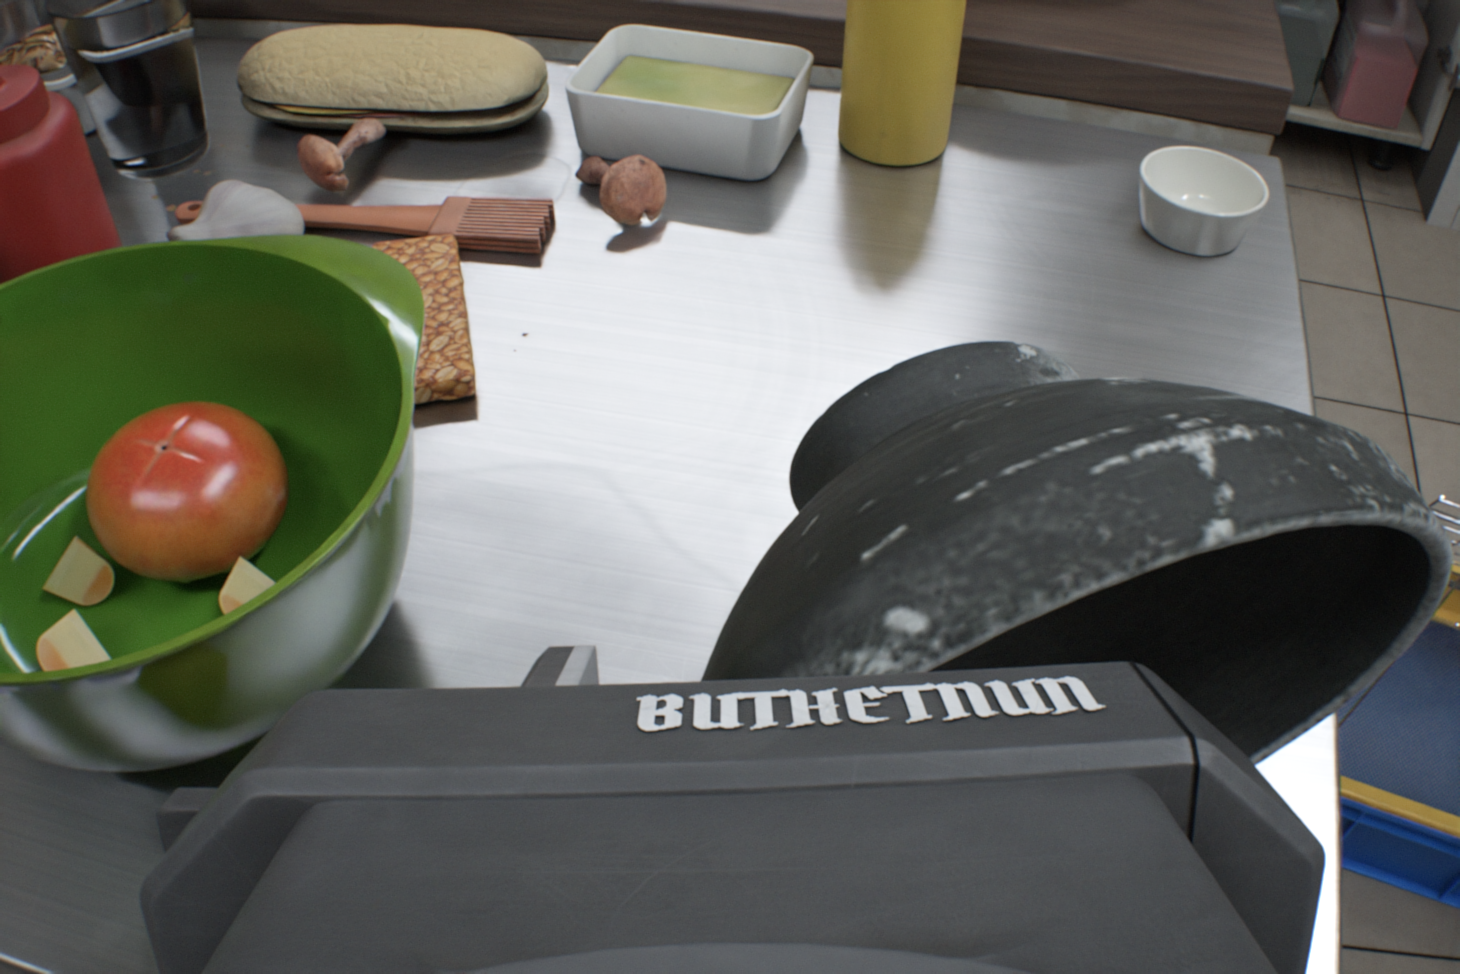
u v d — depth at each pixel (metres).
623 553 0.547
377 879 0.108
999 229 0.708
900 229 0.705
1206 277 0.684
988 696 0.138
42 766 0.467
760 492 0.571
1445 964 1.289
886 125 0.724
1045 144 0.770
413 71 0.727
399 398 0.466
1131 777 0.123
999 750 0.125
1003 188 0.735
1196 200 0.725
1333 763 0.479
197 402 0.509
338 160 0.697
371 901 0.104
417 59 0.729
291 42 0.744
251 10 0.870
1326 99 2.320
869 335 0.644
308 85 0.734
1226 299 0.672
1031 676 0.143
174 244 0.495
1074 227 0.711
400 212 0.694
